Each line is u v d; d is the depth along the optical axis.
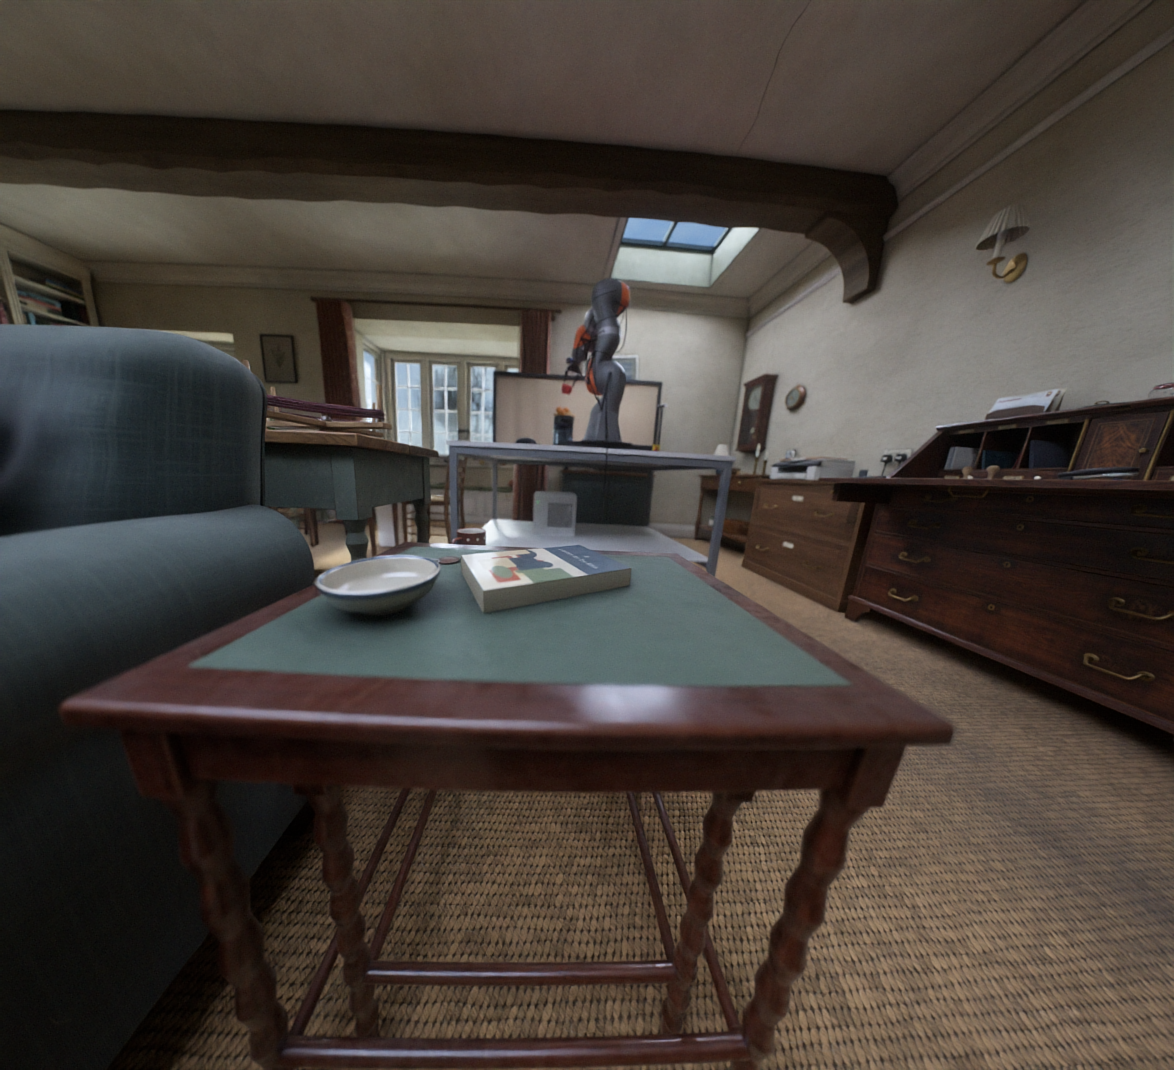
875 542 1.414
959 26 1.113
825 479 1.348
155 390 0.305
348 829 0.531
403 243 2.477
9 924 0.192
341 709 0.157
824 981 0.380
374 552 2.069
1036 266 1.204
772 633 0.263
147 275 2.869
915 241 1.646
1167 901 0.456
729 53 1.249
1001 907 0.452
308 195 1.801
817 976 0.384
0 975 0.188
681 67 1.306
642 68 1.318
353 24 1.212
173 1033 0.317
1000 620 0.990
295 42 1.270
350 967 0.284
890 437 1.763
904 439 1.688
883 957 0.401
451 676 0.189
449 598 0.306
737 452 3.288
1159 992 0.366
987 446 1.225
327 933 0.404
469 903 0.445
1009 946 0.410
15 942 0.194
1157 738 0.792
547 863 0.500
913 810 0.600
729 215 1.842
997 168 1.319
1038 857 0.518
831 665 0.218
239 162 1.619
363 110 1.526
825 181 1.705
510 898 0.454
